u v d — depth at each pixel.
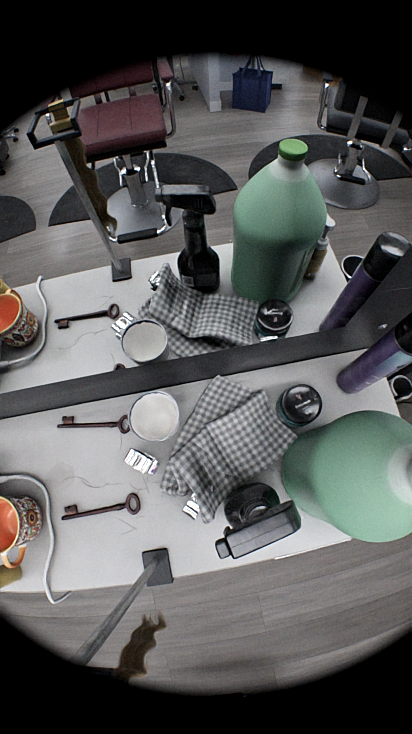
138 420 0.462
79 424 0.513
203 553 0.448
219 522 0.463
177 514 0.468
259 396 0.500
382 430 0.275
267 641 1.062
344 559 1.162
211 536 0.456
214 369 0.502
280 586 1.137
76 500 0.478
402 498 0.232
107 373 0.423
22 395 0.437
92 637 0.203
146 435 0.460
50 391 0.446
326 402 0.523
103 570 0.440
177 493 0.446
